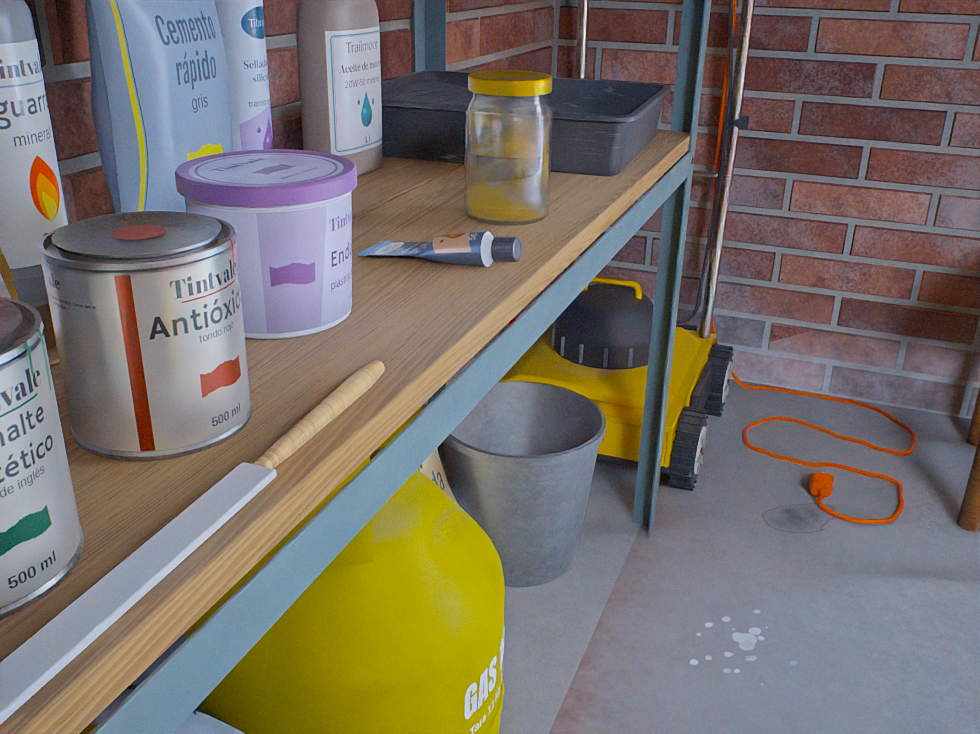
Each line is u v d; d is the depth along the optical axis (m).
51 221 0.606
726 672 1.204
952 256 1.769
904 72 1.683
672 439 1.536
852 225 1.820
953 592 1.364
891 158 1.744
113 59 0.652
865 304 1.861
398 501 0.832
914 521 1.533
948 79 1.662
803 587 1.368
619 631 1.273
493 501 1.284
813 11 1.706
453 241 0.702
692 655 1.232
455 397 0.574
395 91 1.167
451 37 1.433
